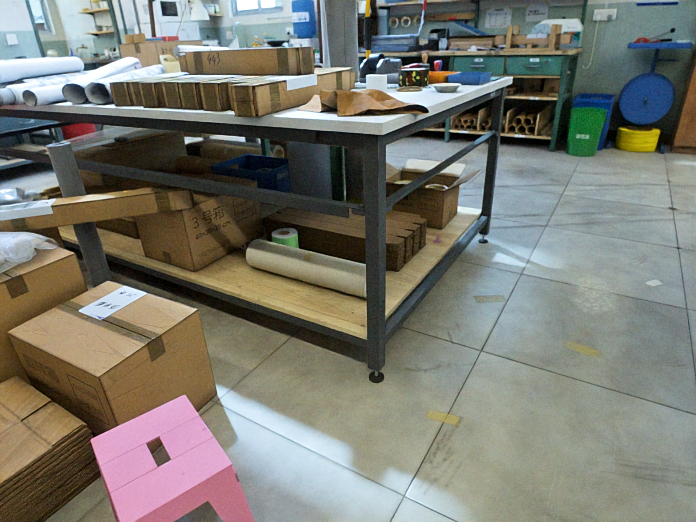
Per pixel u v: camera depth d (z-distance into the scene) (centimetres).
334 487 102.6
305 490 102.1
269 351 148.8
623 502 96.0
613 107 401.9
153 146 281.6
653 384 127.9
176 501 74.4
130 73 170.6
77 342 106.0
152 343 106.0
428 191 190.5
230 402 128.2
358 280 140.7
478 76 157.6
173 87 128.5
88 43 745.7
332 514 96.7
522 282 183.5
